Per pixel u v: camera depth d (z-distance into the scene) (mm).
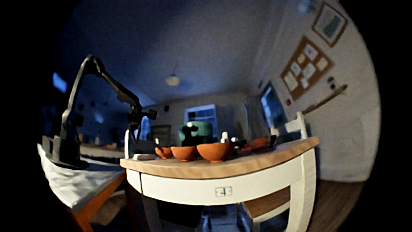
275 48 1149
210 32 1318
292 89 1045
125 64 1515
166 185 186
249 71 2380
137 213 134
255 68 2169
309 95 735
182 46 1550
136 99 340
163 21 955
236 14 949
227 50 1740
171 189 181
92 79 1322
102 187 72
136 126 297
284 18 585
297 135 1030
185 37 1365
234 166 173
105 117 2814
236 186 172
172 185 186
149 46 1346
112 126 3218
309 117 777
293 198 143
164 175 177
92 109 2048
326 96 421
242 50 1722
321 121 569
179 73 2286
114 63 1318
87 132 1677
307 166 143
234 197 161
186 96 3400
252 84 2653
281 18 642
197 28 1217
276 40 1014
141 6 546
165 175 177
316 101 630
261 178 170
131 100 324
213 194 170
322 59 375
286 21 596
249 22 1065
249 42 1501
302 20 346
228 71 2388
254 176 176
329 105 435
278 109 1568
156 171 182
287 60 982
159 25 1004
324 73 413
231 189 170
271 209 197
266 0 558
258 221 182
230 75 2545
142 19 776
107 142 2719
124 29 778
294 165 162
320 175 427
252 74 2432
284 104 1309
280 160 160
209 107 3511
